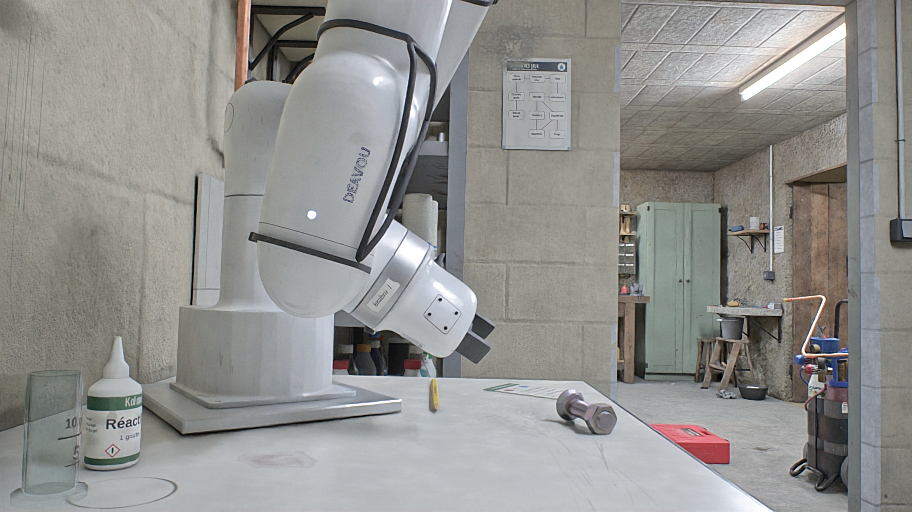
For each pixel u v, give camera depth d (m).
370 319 0.466
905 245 2.224
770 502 2.823
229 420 0.471
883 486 2.183
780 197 5.734
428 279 0.471
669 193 7.228
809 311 5.520
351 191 0.384
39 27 0.504
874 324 2.210
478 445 0.453
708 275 6.787
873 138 2.243
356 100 0.371
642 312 6.879
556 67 2.244
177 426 0.463
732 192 6.740
